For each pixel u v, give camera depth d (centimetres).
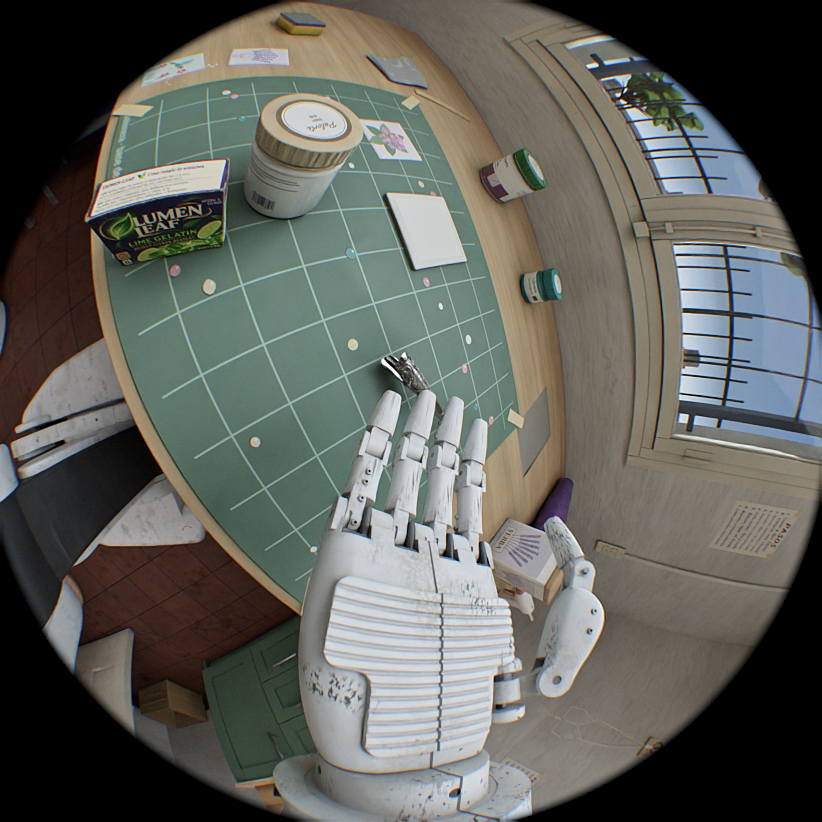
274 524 18.1
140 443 28.2
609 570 64.7
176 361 12.6
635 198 21.9
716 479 26.7
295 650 71.6
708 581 26.3
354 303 20.5
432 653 5.1
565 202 34.0
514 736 33.6
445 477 12.3
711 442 27.2
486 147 30.9
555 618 6.7
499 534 41.5
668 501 40.8
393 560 7.6
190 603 62.2
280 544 18.4
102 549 38.3
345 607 5.3
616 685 33.6
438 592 7.2
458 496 12.9
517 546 37.6
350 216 18.8
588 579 7.6
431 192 24.0
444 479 12.2
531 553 35.2
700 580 29.5
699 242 16.1
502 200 32.1
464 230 28.0
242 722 30.5
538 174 25.0
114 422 24.9
